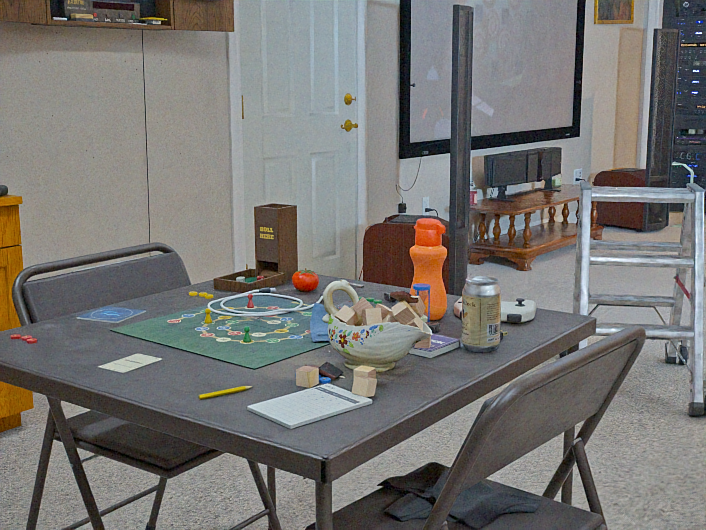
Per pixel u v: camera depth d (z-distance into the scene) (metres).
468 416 3.306
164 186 4.025
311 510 2.596
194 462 1.843
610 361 1.462
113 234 3.839
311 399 1.358
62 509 2.607
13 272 3.045
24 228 3.508
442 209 5.828
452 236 4.617
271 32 4.446
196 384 1.444
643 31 8.062
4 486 2.755
